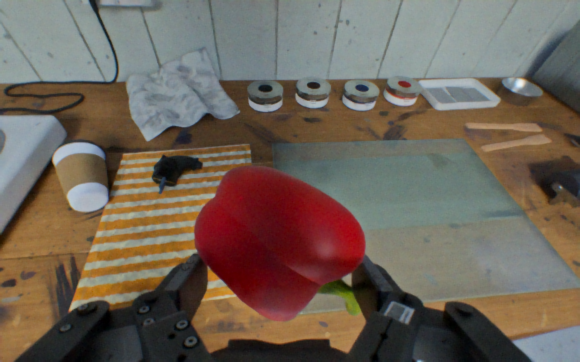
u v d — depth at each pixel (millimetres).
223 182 136
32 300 305
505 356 72
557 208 435
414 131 555
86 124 518
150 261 338
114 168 445
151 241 357
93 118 532
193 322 298
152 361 63
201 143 497
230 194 128
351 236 114
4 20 529
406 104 608
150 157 461
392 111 600
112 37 575
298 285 112
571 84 627
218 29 587
